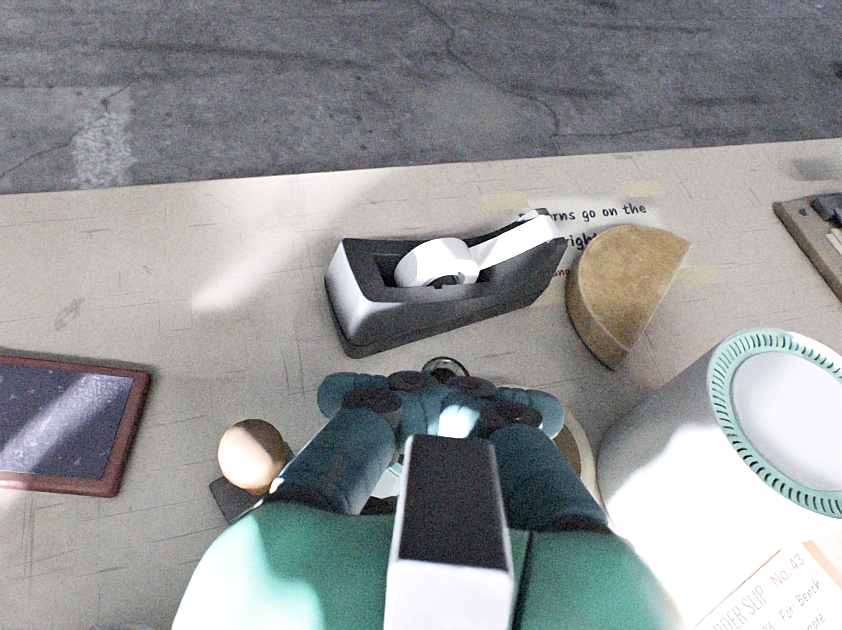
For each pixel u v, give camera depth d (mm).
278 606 89
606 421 399
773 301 484
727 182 558
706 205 535
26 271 391
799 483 263
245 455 278
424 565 66
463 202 488
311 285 421
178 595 304
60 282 390
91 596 298
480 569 65
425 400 168
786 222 533
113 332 377
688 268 487
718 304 472
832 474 266
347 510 124
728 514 282
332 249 441
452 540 69
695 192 543
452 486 80
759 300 482
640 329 407
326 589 87
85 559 306
